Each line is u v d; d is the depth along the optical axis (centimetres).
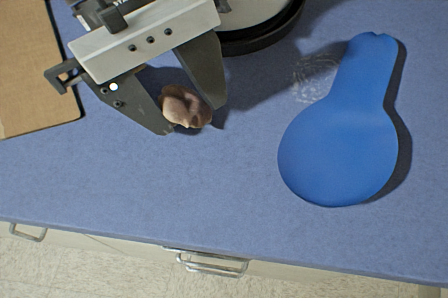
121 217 36.2
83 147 38.9
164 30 26.4
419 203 36.8
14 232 59.5
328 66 42.7
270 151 38.8
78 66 33.7
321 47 43.7
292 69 42.5
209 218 36.2
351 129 38.8
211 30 34.2
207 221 36.1
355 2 46.2
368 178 35.9
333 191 35.9
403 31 44.6
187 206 36.6
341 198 35.3
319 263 34.7
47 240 101.6
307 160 37.8
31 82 41.2
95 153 38.6
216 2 34.3
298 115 39.0
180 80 41.9
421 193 37.2
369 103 39.3
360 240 35.4
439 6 46.0
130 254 104.4
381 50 42.5
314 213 36.4
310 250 35.1
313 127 39.2
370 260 34.8
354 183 36.1
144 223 36.0
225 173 37.9
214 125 39.9
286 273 88.8
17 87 41.0
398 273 34.3
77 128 39.7
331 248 35.1
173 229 35.8
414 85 41.8
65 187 37.3
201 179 37.6
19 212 36.3
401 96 41.3
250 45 41.8
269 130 39.7
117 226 35.9
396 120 40.2
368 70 41.4
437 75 42.3
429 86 41.7
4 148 38.8
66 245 108.2
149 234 35.6
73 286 118.5
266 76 42.2
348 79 41.0
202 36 34.2
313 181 36.6
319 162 37.6
